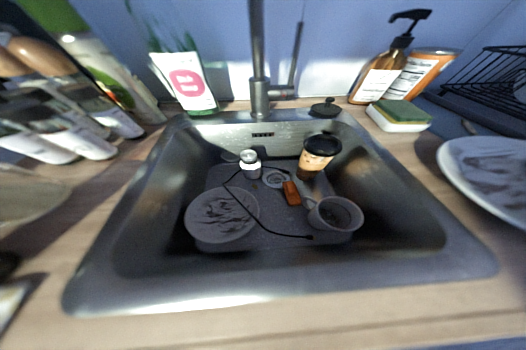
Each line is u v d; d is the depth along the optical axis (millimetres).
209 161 412
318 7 241
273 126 318
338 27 266
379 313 114
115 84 223
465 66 320
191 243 286
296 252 224
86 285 126
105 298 120
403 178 202
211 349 103
